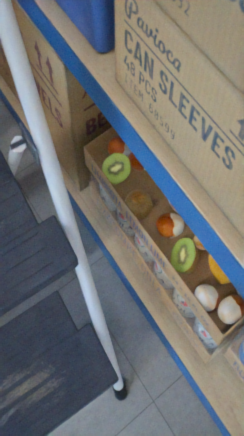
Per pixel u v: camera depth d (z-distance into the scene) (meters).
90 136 0.962
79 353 0.803
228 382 0.911
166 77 0.507
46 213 1.179
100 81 0.626
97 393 0.776
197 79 0.458
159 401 0.991
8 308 0.608
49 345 0.808
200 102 0.473
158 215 0.914
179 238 0.894
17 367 0.792
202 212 0.543
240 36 0.377
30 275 0.615
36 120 0.541
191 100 0.485
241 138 0.441
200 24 0.414
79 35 0.662
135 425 0.971
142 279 1.000
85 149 0.920
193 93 0.476
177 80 0.491
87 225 1.079
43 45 0.817
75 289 1.095
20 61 0.495
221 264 0.555
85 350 0.805
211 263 0.834
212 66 0.427
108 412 0.981
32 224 0.648
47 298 0.844
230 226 0.536
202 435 0.964
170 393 0.998
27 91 0.516
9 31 0.473
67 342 0.811
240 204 0.499
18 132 1.285
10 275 0.616
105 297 1.087
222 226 0.536
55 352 0.804
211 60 0.428
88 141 0.970
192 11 0.415
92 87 0.647
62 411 0.764
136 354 1.032
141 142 0.590
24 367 0.793
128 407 0.986
